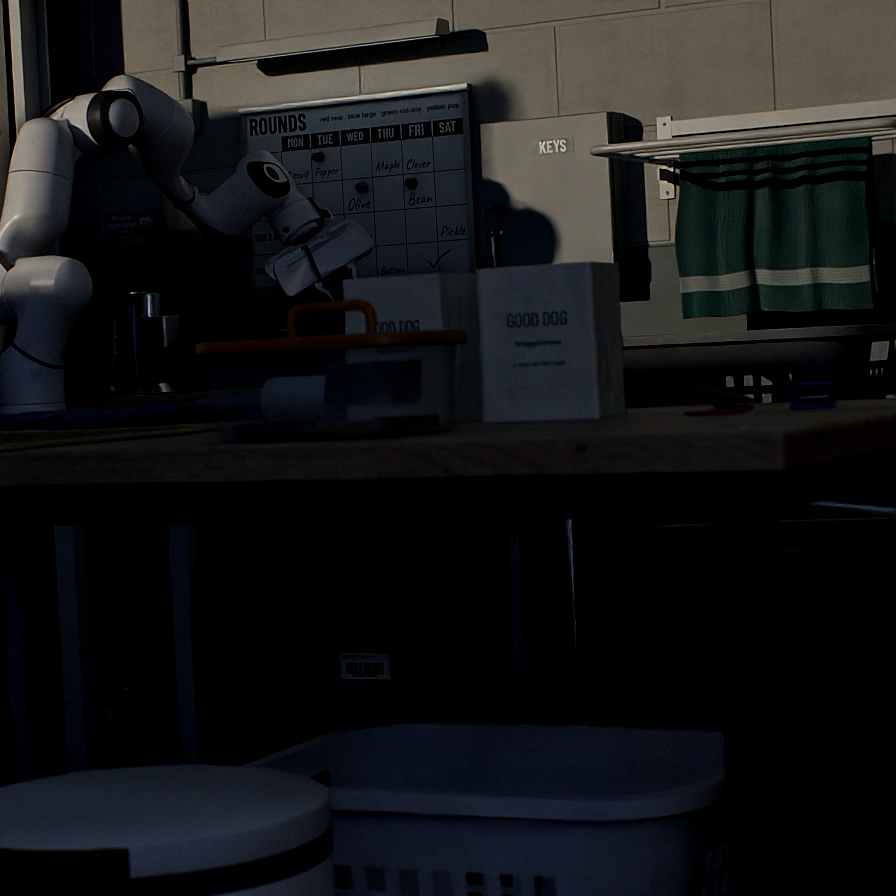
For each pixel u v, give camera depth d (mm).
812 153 4076
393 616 4368
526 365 2192
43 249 3848
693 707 2510
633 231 4403
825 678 2469
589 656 4497
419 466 1808
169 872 1595
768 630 1713
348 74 4680
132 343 4689
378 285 2302
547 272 2180
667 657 2516
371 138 4646
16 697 4048
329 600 4422
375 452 1827
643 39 4370
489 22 4522
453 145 4559
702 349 3807
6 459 2003
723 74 4298
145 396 4332
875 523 2460
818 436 1736
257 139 4775
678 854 1998
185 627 3901
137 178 4944
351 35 4543
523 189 4421
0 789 1784
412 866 2054
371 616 4387
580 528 4494
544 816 1965
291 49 4605
